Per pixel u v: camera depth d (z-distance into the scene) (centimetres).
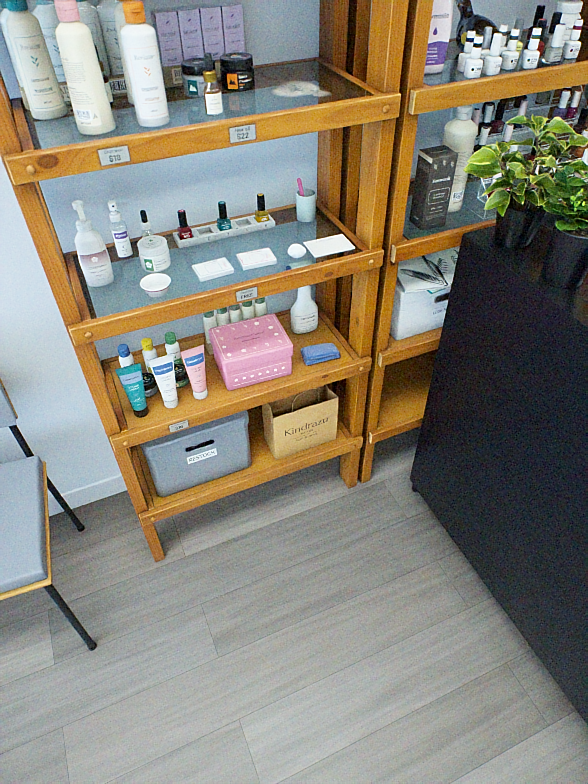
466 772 144.6
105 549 191.9
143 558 189.3
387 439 225.7
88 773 145.5
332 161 144.4
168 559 188.9
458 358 151.1
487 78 119.1
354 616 174.2
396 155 125.3
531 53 122.0
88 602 178.5
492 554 164.7
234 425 162.5
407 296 157.1
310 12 130.1
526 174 122.5
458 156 140.6
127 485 157.6
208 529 197.0
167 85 117.5
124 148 97.8
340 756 147.5
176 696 158.5
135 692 159.3
